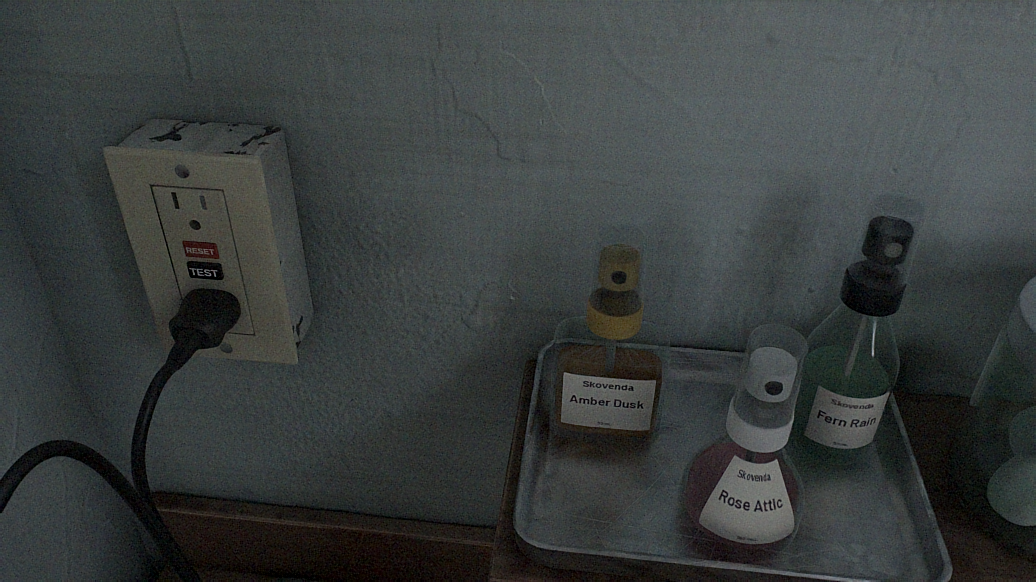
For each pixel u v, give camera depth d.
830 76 0.341
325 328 0.453
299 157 0.394
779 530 0.331
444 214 0.402
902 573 0.336
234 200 0.366
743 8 0.330
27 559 0.466
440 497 0.522
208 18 0.360
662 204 0.385
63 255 0.446
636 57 0.347
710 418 0.405
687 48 0.342
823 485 0.372
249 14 0.356
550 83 0.358
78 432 0.504
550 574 0.338
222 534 0.545
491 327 0.439
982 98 0.339
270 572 0.564
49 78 0.386
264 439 0.511
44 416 0.471
